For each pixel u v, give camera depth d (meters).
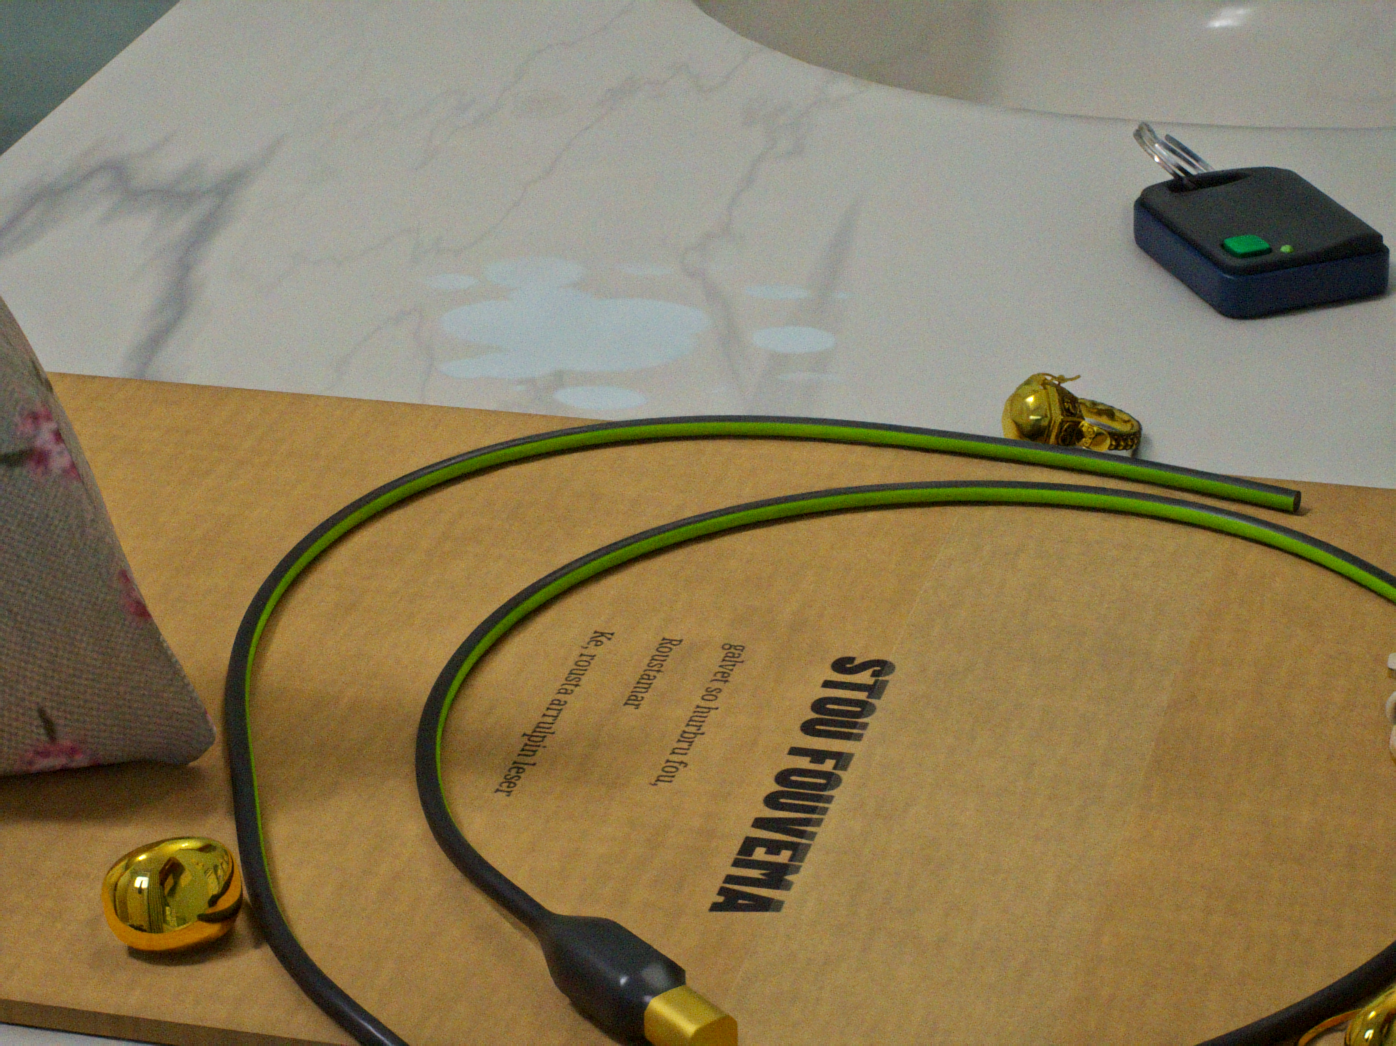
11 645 0.613
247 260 0.840
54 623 0.612
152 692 0.625
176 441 0.749
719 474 0.728
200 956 0.586
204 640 0.676
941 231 0.841
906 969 0.577
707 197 0.863
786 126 0.900
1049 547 0.696
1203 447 0.742
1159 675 0.653
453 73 0.940
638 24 0.966
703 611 0.679
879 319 0.800
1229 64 1.278
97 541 0.609
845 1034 0.562
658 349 0.789
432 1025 0.568
